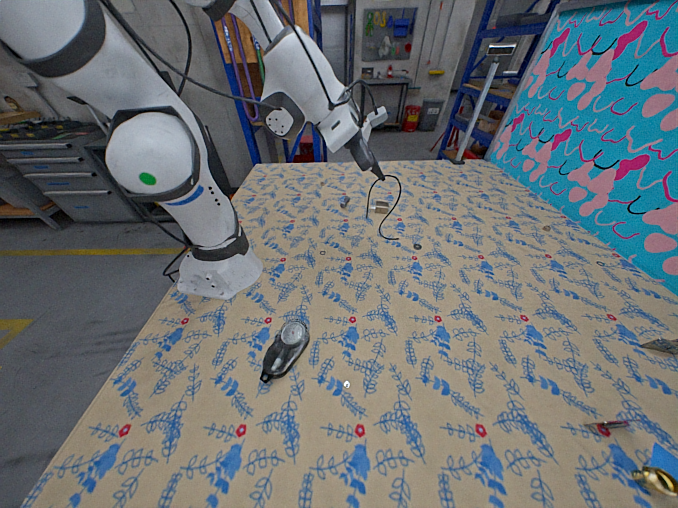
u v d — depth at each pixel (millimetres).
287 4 1049
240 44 1114
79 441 340
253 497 293
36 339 1285
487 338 446
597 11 657
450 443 329
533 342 438
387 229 723
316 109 388
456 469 309
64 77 250
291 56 329
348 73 7473
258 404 371
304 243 679
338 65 7285
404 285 551
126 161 259
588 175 687
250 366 416
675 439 327
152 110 316
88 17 230
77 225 2150
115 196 1914
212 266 488
